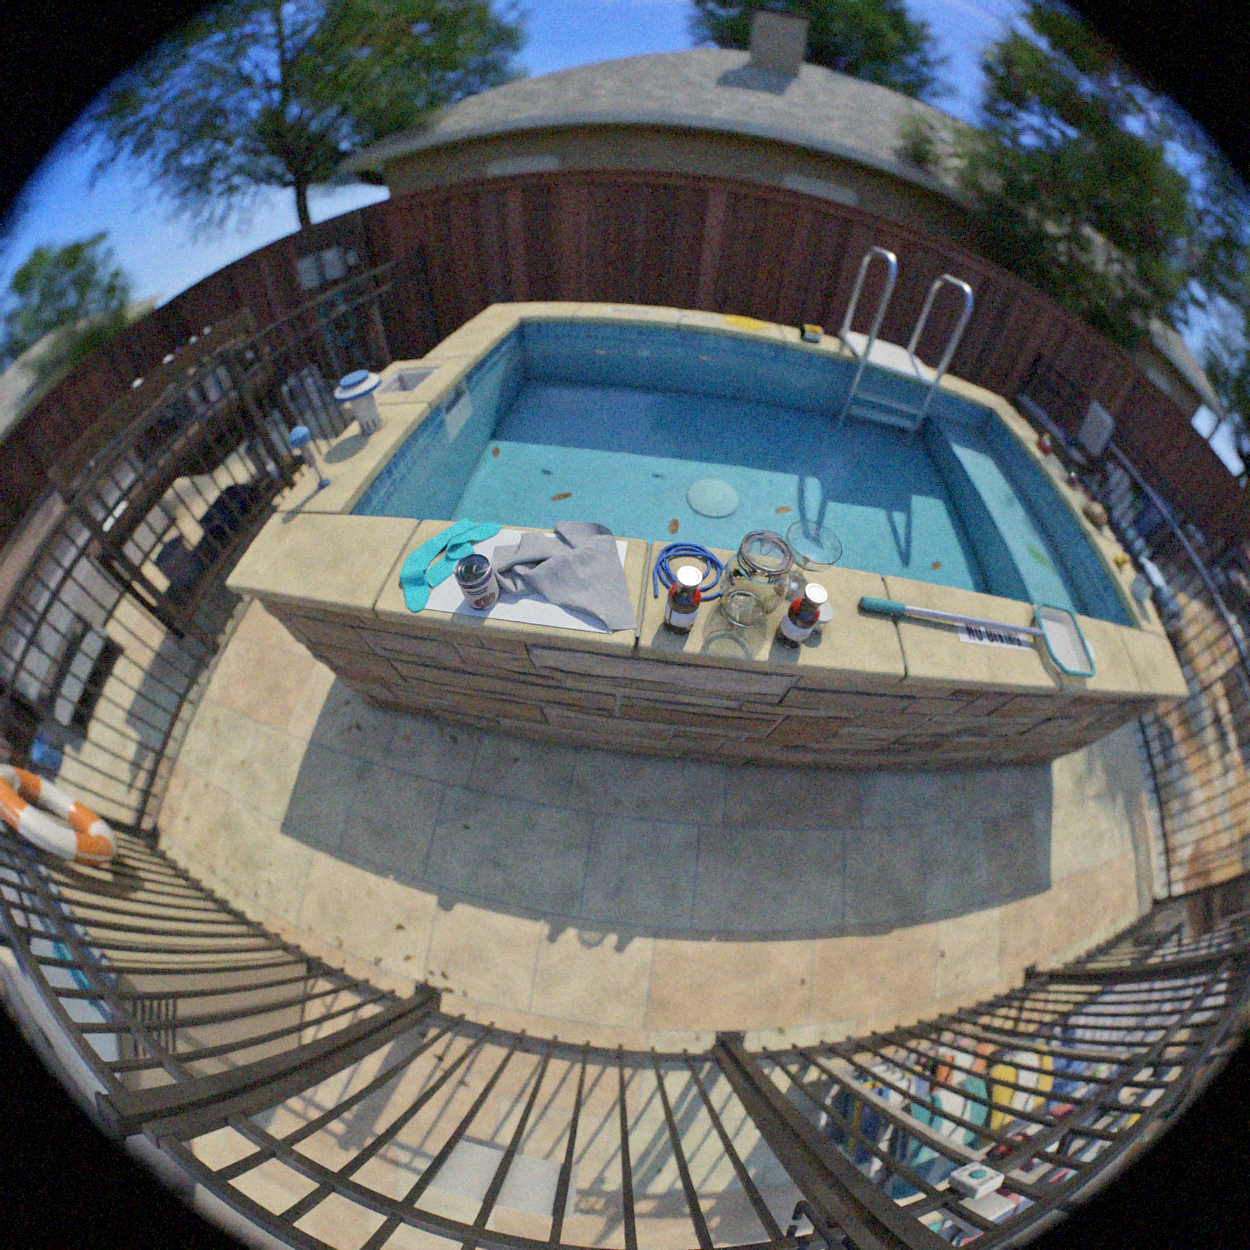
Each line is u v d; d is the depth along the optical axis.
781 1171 0.563
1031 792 1.442
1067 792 1.413
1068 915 1.028
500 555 0.928
